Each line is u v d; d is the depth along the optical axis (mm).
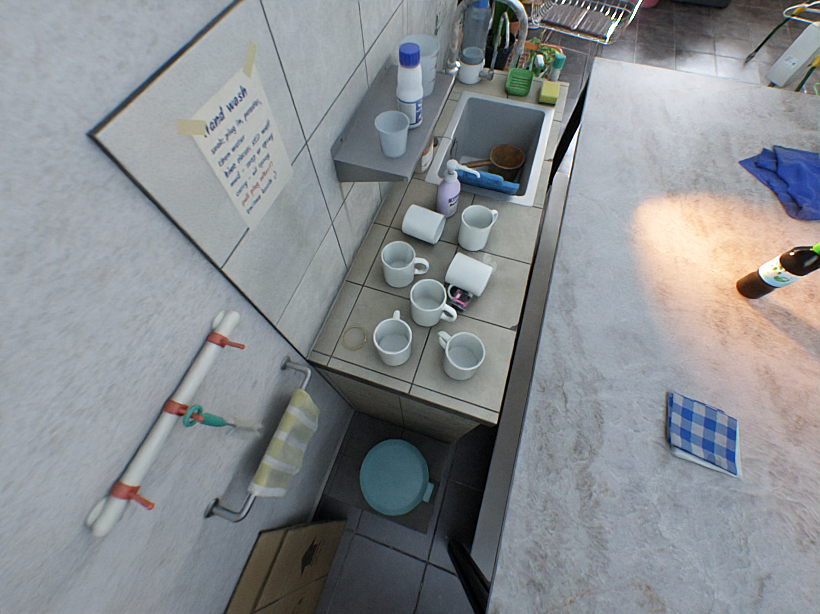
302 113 518
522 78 1266
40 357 283
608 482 721
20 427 284
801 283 925
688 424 761
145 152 309
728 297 909
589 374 822
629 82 1323
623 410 785
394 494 1079
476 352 770
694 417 768
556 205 1793
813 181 1053
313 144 571
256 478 614
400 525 1372
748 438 755
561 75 2675
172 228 368
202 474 552
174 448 471
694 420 765
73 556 367
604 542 675
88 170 278
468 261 826
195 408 416
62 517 342
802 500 702
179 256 387
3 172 231
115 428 371
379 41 696
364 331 831
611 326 876
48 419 303
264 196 486
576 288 926
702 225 1015
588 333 869
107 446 368
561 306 903
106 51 266
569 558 664
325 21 507
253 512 788
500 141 1338
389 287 889
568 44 2863
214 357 460
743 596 635
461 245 933
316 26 490
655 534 679
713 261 959
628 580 648
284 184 523
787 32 2904
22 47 222
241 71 384
